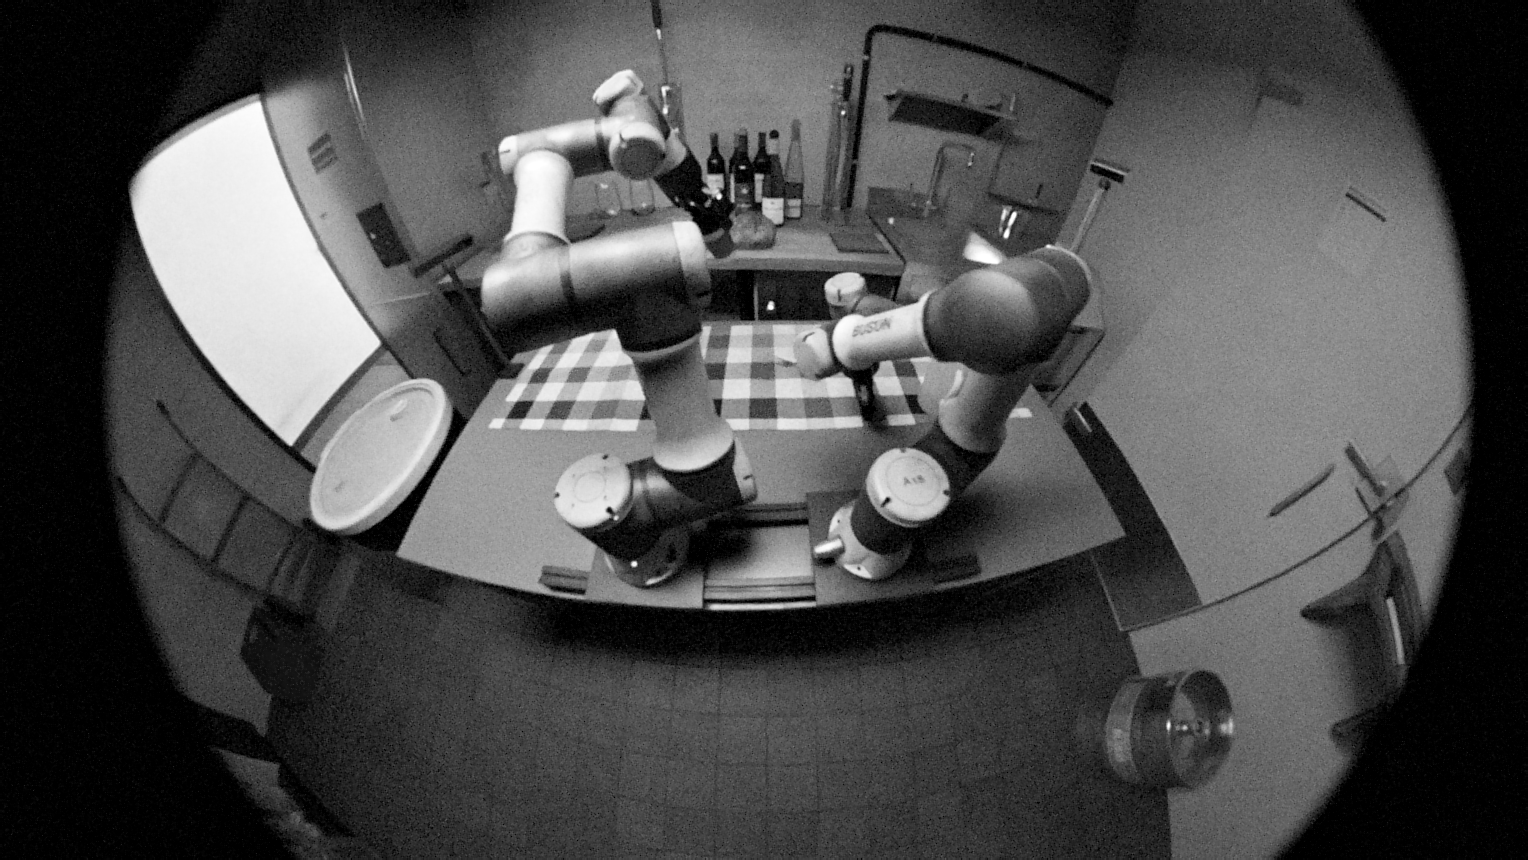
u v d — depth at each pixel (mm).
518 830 334
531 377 734
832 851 431
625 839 409
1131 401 926
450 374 1127
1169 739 291
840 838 460
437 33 479
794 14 763
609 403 685
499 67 742
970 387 319
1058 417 1388
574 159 265
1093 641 797
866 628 933
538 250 200
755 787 576
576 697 701
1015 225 1128
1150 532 775
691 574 418
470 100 752
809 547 489
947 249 1302
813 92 967
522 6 598
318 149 368
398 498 487
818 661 858
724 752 647
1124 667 694
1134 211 868
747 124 1050
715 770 605
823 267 871
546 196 227
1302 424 309
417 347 1000
